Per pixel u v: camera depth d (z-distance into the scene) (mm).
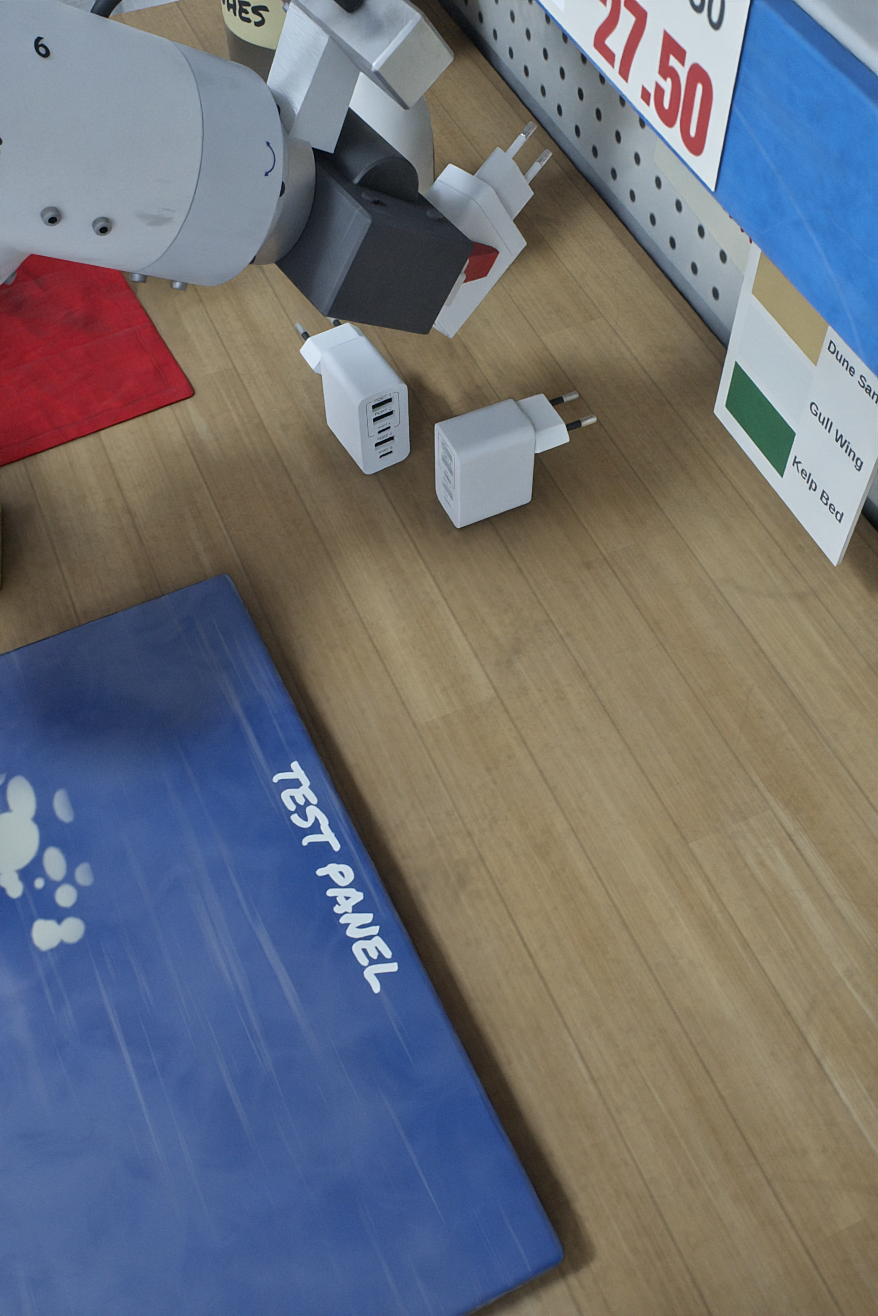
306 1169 467
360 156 486
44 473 689
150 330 750
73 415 711
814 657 618
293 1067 488
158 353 739
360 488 682
